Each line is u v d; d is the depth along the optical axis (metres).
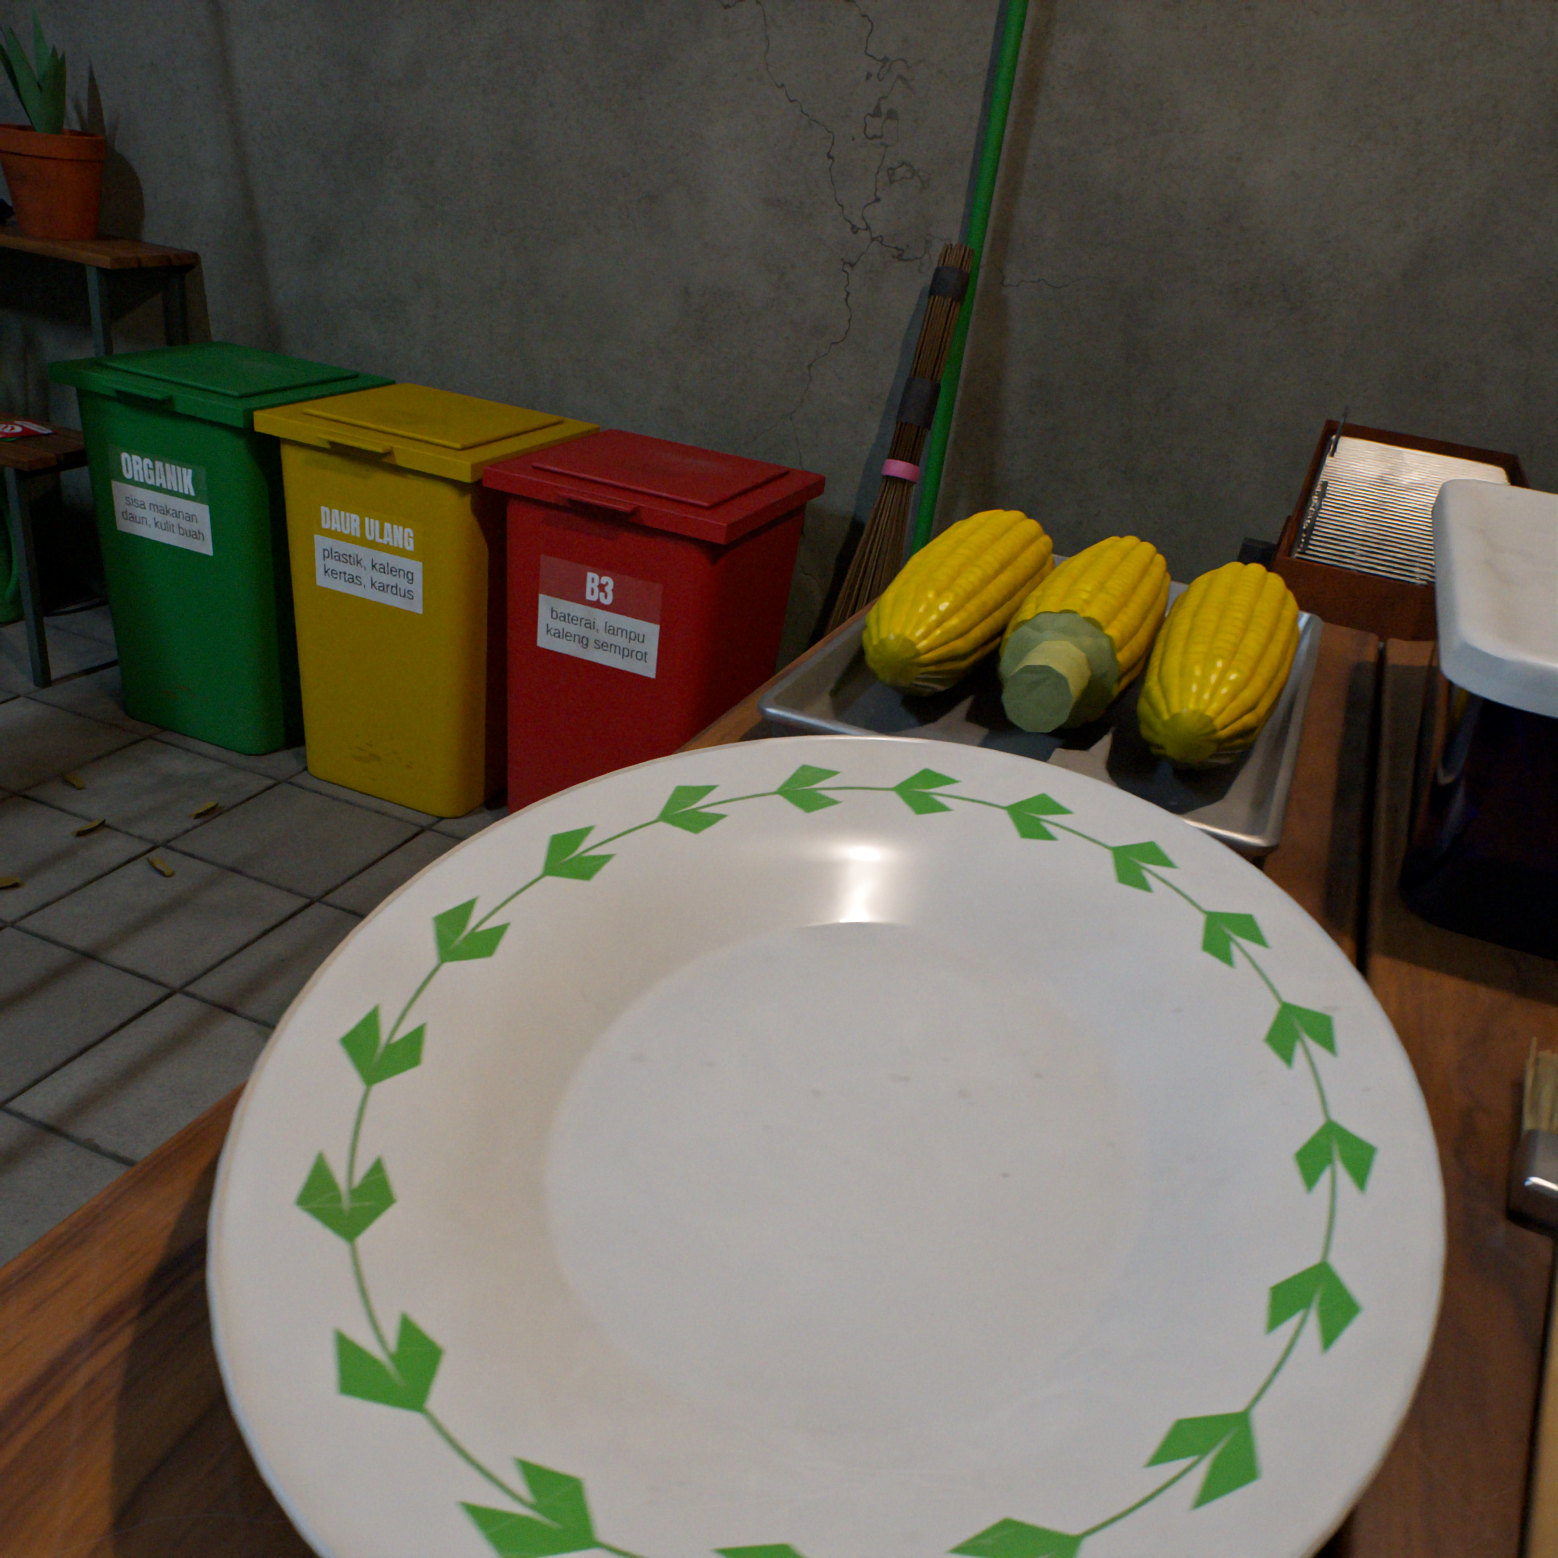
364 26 1.971
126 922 1.701
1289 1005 0.318
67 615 2.525
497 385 2.126
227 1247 0.209
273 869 1.850
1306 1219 0.257
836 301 1.877
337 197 2.098
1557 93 1.493
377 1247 0.223
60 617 2.512
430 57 1.953
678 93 1.844
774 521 1.806
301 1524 0.172
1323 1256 0.246
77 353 2.412
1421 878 0.446
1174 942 0.347
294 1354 0.195
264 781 2.064
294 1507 0.173
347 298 2.163
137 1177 0.262
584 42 1.863
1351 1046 0.301
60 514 2.584
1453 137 1.544
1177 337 1.735
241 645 2.029
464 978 0.292
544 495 1.704
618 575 1.726
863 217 1.819
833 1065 0.312
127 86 2.156
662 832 0.358
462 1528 0.177
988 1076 0.316
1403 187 1.581
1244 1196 0.269
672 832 0.360
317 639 1.964
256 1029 1.550
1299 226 1.636
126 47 2.129
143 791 1.991
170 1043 1.511
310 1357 0.196
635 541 1.696
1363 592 0.829
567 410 2.098
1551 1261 0.292
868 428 1.933
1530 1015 0.379
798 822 0.378
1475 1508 0.234
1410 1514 0.231
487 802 2.092
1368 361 1.666
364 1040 0.263
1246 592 0.517
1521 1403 0.256
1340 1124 0.280
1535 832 0.445
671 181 1.895
